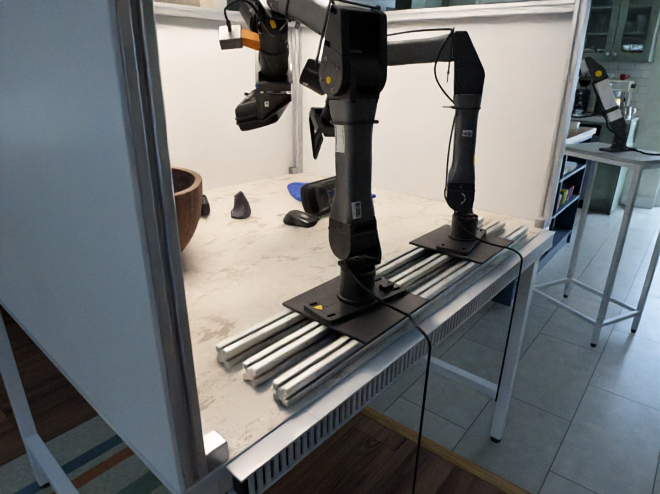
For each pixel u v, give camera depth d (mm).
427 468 1527
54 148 441
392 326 732
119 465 1509
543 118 1283
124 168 350
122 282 415
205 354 709
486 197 1461
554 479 1484
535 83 1272
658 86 4285
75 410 1754
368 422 1730
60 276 543
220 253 1099
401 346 743
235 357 682
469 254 1019
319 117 1102
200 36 1487
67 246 494
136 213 358
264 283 948
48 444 1583
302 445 573
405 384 1945
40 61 408
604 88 2060
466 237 1064
